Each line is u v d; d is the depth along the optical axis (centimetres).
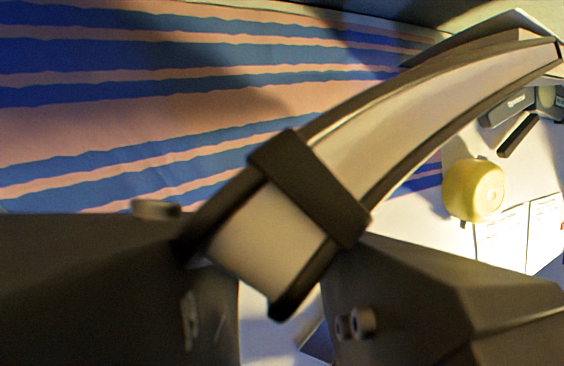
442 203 32.6
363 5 11.4
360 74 15.6
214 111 8.2
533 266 64.4
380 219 25.6
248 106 9.8
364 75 15.9
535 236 58.7
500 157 36.1
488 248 45.6
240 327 14.9
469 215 31.6
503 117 30.5
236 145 10.4
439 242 35.3
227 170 10.5
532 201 51.2
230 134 9.7
